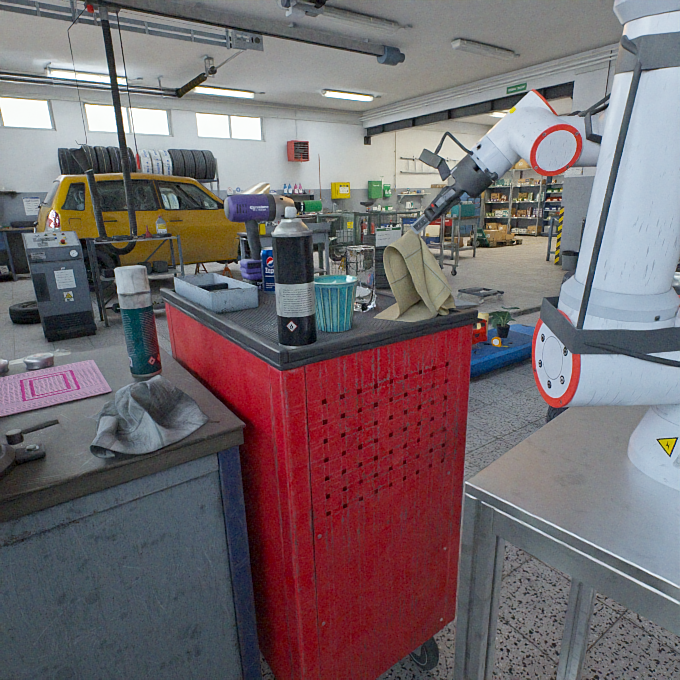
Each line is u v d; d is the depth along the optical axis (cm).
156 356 104.1
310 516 83.5
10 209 823.7
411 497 99.1
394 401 89.3
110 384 99.9
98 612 75.1
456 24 599.9
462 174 86.5
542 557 51.0
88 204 596.0
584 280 49.5
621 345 47.3
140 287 98.4
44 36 604.4
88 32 594.4
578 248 796.4
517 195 1474.9
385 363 85.7
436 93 984.3
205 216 680.0
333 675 97.6
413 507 100.3
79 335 451.4
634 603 44.4
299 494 80.8
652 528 48.1
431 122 1028.4
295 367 73.7
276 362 73.1
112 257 668.9
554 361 53.7
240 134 1040.7
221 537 85.4
